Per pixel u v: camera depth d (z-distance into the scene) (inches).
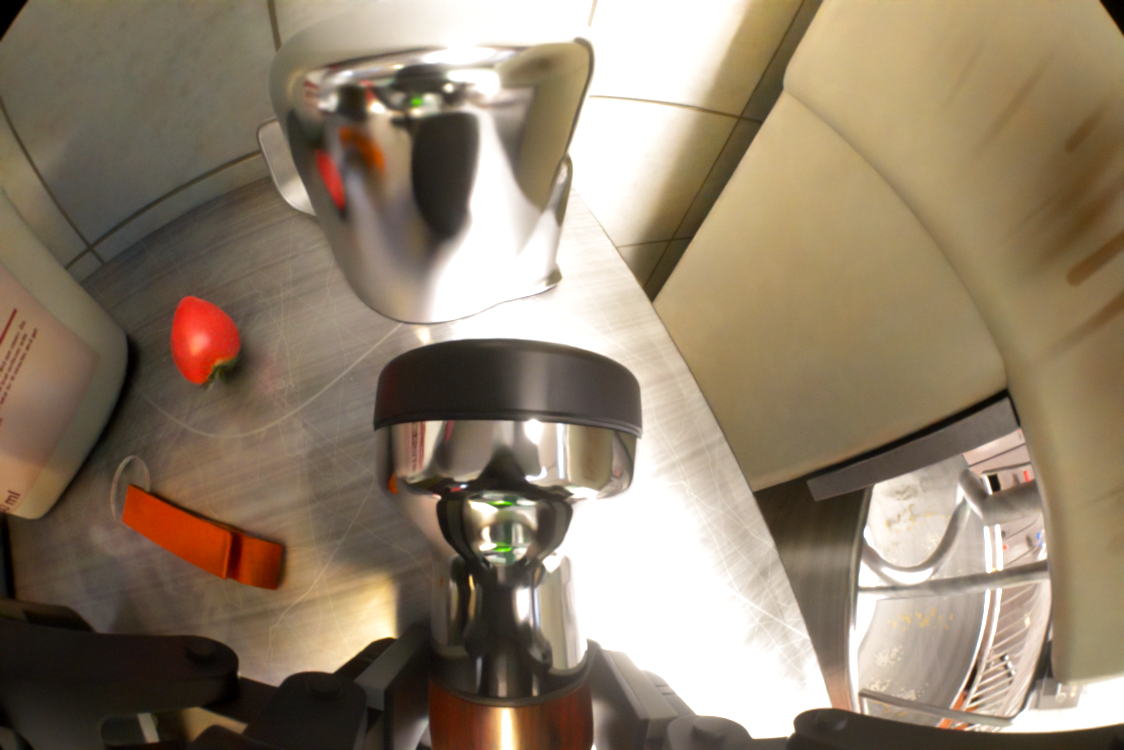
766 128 6.80
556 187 3.41
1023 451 27.16
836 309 7.06
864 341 6.59
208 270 4.05
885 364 6.21
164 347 3.43
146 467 2.72
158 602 2.22
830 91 4.69
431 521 2.07
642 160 9.56
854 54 3.71
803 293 7.80
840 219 6.12
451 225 2.94
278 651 2.55
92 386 2.29
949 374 4.76
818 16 3.83
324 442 3.59
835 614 9.24
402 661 1.98
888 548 18.48
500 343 2.02
